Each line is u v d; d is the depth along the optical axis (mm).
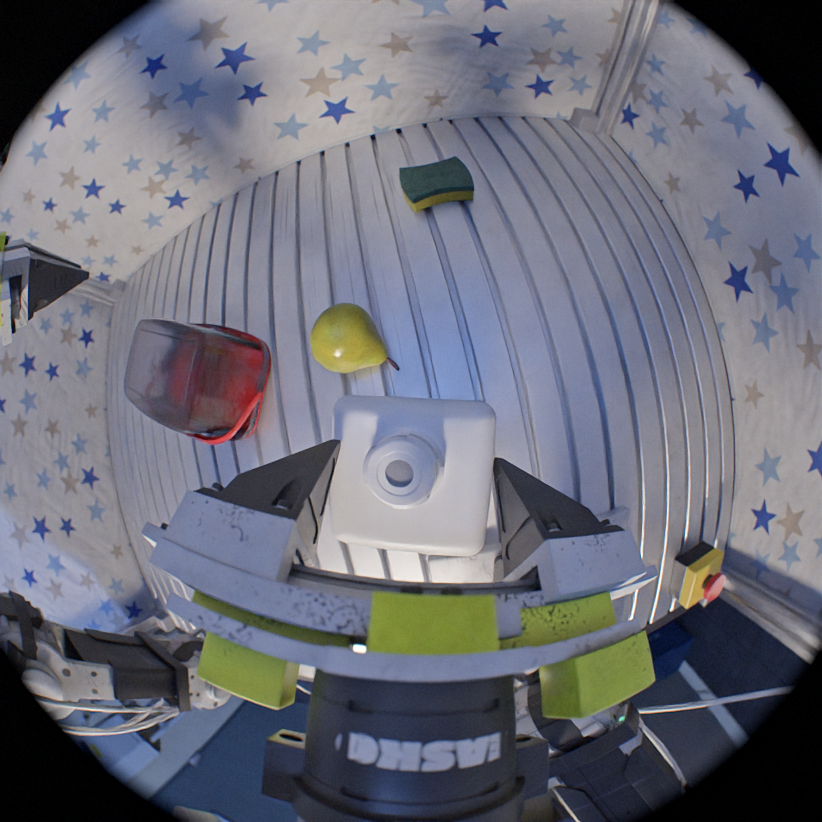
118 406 388
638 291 257
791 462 98
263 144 278
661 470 244
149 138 144
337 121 279
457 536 129
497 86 226
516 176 291
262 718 724
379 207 311
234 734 512
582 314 269
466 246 292
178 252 375
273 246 332
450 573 261
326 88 208
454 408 134
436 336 292
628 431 255
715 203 141
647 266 255
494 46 144
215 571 54
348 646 53
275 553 64
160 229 342
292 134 280
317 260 319
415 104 268
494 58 168
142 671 70
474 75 207
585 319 269
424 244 299
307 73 171
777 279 90
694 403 238
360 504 137
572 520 89
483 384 283
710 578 161
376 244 308
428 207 313
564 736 66
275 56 123
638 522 256
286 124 255
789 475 99
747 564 143
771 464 137
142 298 389
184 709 78
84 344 336
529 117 285
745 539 164
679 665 491
